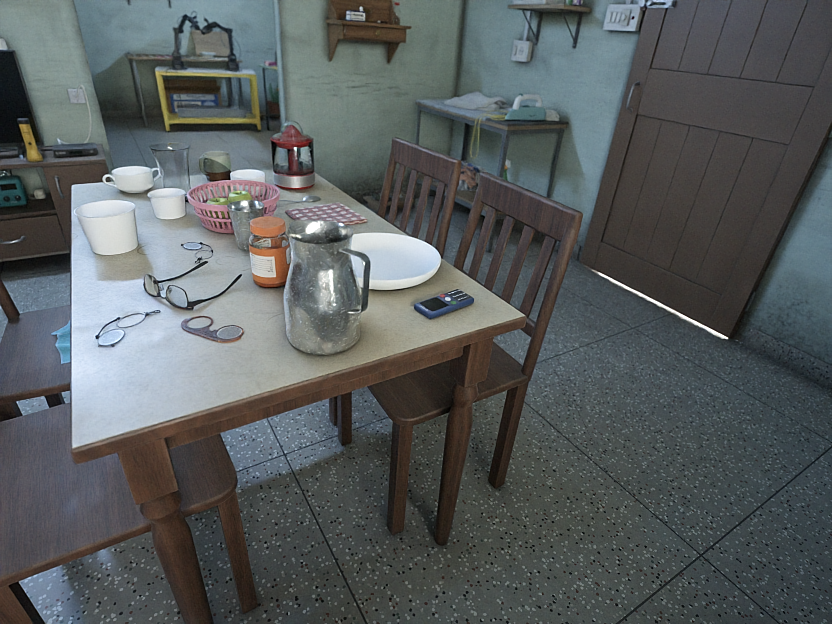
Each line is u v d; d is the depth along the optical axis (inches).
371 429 65.93
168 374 27.68
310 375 28.49
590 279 113.15
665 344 90.22
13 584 30.28
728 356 88.06
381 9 125.37
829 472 64.46
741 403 76.27
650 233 102.39
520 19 121.42
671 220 97.80
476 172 135.92
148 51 238.43
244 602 43.33
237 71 223.57
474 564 49.97
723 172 87.37
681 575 50.33
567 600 47.31
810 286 80.88
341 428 61.14
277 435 63.78
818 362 81.96
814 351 82.41
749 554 52.96
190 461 37.53
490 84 135.67
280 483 57.15
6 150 96.42
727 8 81.00
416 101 134.47
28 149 90.30
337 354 30.50
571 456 64.05
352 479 58.39
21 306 86.62
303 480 57.76
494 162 141.34
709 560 52.04
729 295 90.88
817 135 74.16
